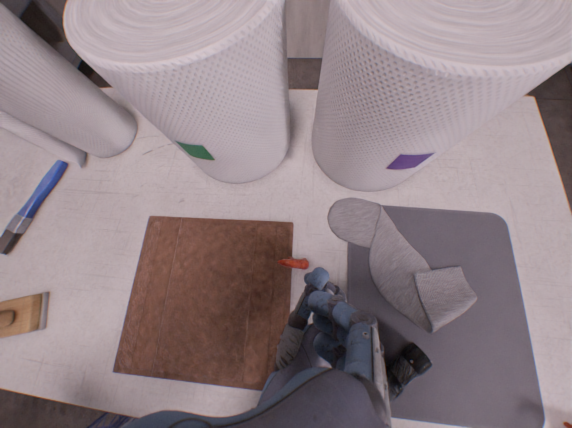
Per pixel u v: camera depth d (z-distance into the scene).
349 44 0.139
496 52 0.111
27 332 0.270
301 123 0.358
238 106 0.176
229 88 0.156
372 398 0.054
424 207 0.302
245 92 0.168
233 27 0.130
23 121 0.266
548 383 0.233
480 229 0.285
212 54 0.129
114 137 0.339
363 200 0.307
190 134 0.196
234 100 0.168
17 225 0.323
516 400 0.229
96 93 0.300
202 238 0.307
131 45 0.132
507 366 0.238
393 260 0.274
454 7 0.123
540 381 0.234
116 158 0.364
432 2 0.125
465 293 0.255
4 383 0.271
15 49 0.208
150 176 0.349
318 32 1.281
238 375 0.254
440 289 0.263
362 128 0.185
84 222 0.333
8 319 0.266
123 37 0.136
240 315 0.273
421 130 0.160
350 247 0.291
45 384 0.268
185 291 0.287
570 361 0.237
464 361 0.243
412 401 0.236
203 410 0.249
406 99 0.138
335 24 0.146
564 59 0.108
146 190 0.341
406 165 0.216
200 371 0.258
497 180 0.306
